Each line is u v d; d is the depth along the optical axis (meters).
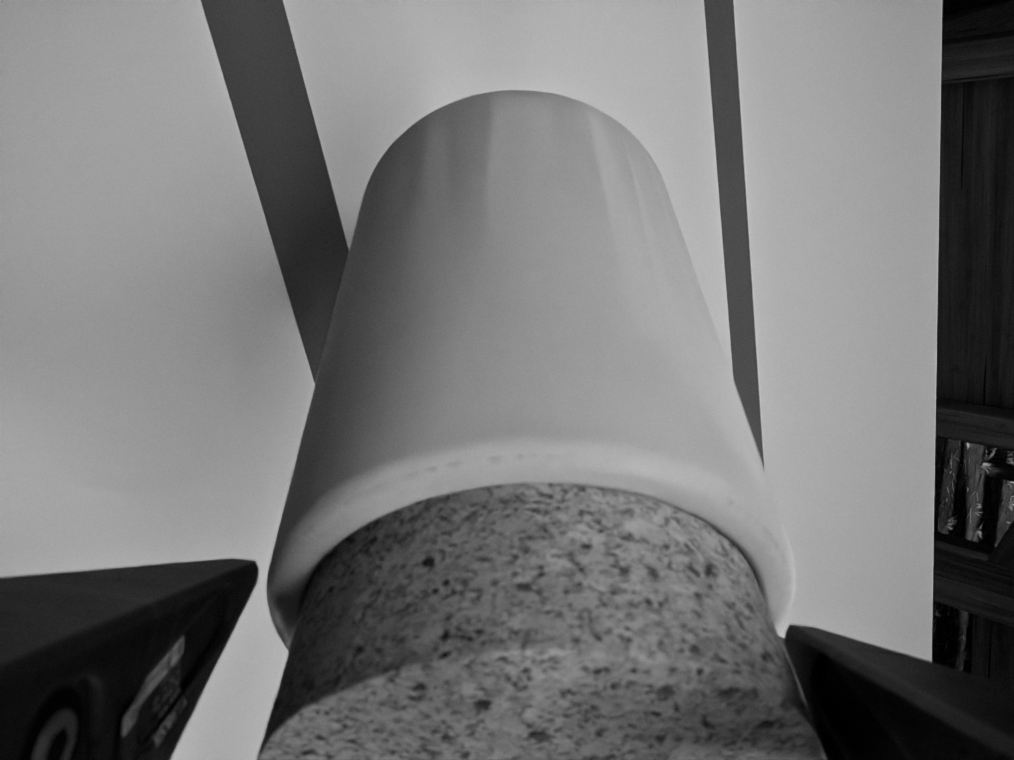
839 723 0.091
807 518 0.496
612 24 0.311
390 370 0.106
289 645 0.115
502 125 0.150
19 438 0.192
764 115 0.395
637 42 0.323
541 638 0.075
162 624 0.076
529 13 0.281
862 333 0.512
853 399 0.517
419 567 0.085
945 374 0.974
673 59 0.340
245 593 0.102
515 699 0.080
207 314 0.219
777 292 0.430
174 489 0.220
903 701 0.077
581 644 0.075
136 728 0.073
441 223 0.129
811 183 0.437
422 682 0.078
